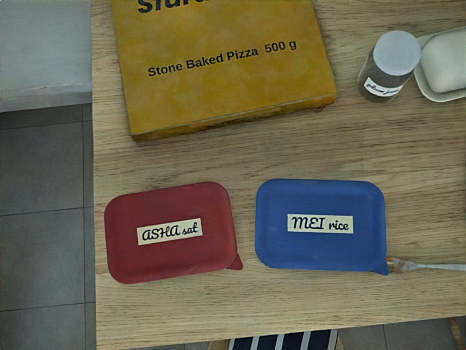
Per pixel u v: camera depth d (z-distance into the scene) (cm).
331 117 74.1
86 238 145.1
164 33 74.1
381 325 135.7
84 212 147.3
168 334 66.6
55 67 134.7
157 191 64.5
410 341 134.4
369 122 73.7
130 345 66.4
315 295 67.3
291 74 71.6
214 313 67.1
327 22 78.4
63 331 138.3
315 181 64.1
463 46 69.8
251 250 69.2
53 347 137.3
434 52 70.9
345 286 67.4
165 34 74.1
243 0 75.2
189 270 61.6
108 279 68.8
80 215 147.1
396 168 71.6
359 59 76.5
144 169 73.0
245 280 68.1
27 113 156.5
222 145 73.5
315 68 71.7
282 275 68.1
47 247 144.8
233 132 74.0
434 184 70.8
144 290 68.3
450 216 69.5
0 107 153.5
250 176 72.1
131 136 70.6
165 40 73.8
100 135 74.6
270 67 72.0
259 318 66.7
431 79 73.0
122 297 68.1
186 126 71.0
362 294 67.1
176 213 63.9
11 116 156.5
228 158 72.9
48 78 140.6
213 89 71.4
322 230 62.6
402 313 66.2
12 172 151.4
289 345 90.9
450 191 70.4
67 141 153.5
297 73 71.6
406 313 66.2
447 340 134.1
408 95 74.6
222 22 74.3
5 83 141.0
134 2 75.7
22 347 137.5
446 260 67.9
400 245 68.7
